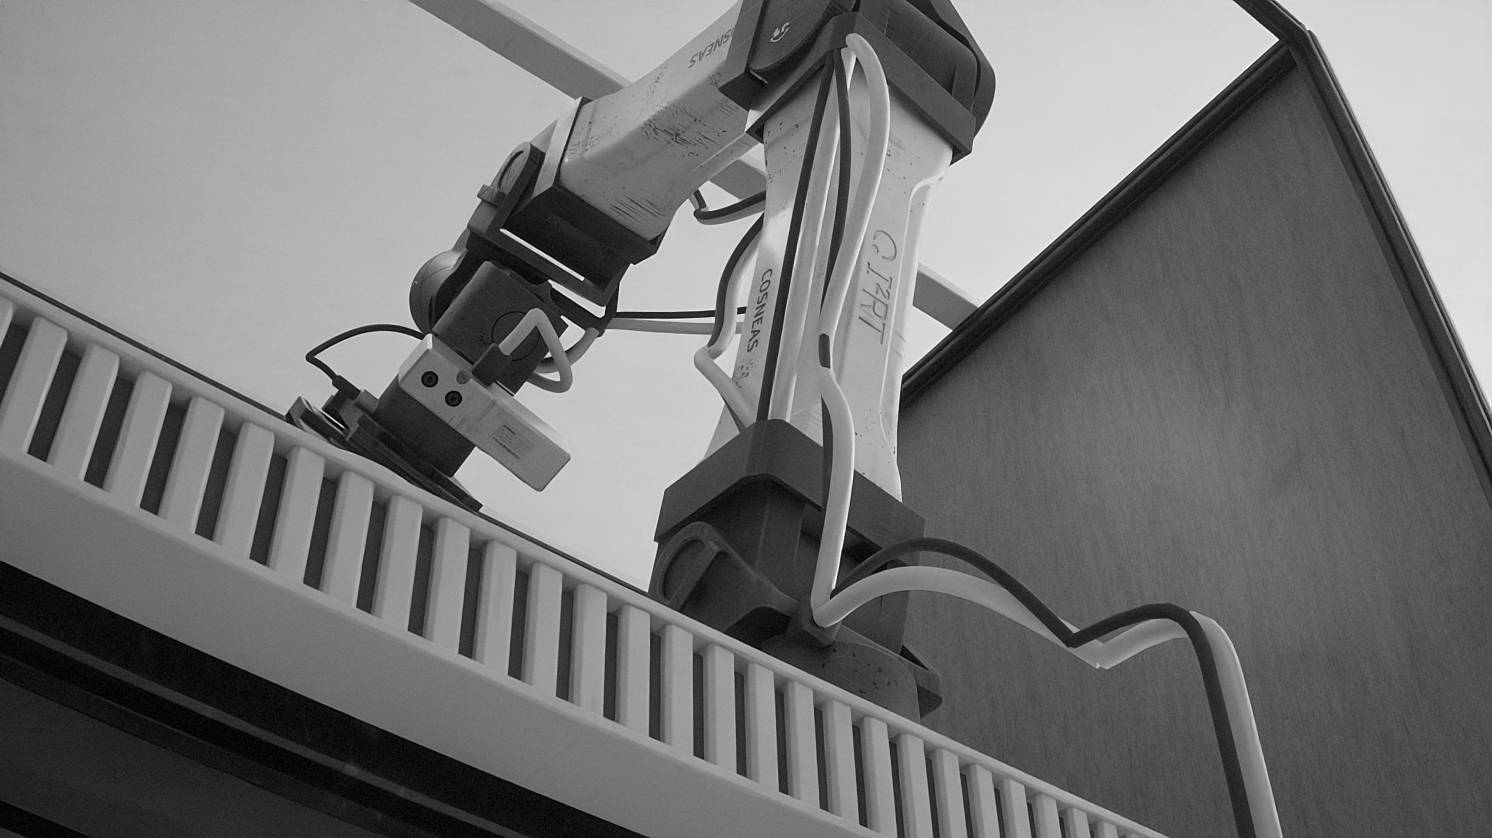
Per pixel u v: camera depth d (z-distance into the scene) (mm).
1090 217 1579
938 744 463
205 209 2233
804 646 548
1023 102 2159
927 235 2301
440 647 370
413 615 376
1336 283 1302
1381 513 1167
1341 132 1347
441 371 846
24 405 336
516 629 394
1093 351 1517
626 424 2523
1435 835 1013
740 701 429
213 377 2425
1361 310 1268
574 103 927
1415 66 2127
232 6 2026
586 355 2430
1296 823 1107
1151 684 1278
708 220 852
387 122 2152
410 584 377
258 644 364
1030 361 1587
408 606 373
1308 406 1271
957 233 2300
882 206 683
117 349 359
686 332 964
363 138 2167
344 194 2226
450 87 2120
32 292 1601
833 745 437
